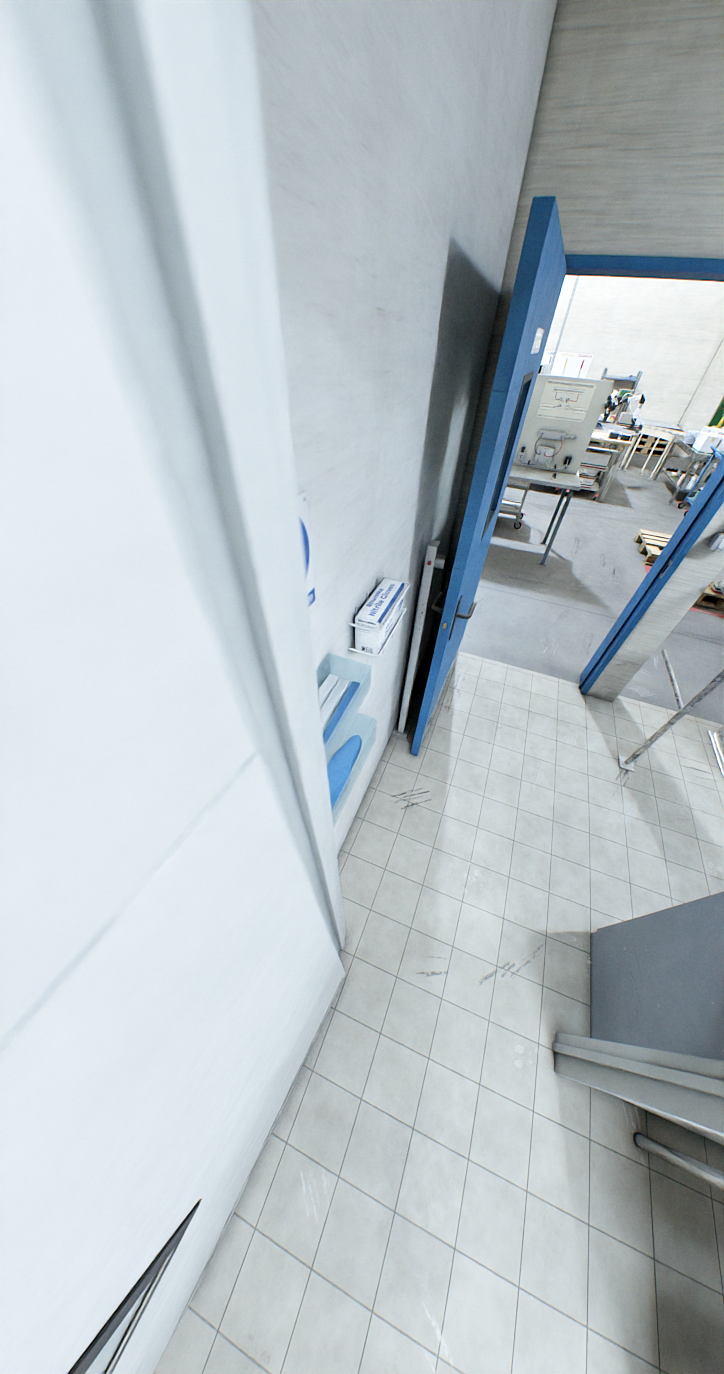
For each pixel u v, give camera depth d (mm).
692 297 6681
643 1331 858
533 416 3370
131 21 62
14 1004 63
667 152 999
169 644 66
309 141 315
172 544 59
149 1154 158
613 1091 938
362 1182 1048
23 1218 87
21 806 52
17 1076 69
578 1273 927
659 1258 942
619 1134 1118
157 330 94
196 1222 385
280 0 245
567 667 2757
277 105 273
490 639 2974
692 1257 941
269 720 236
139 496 51
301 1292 904
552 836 1839
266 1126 799
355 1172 1062
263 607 171
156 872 88
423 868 1724
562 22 912
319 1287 910
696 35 853
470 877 1697
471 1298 900
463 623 2144
